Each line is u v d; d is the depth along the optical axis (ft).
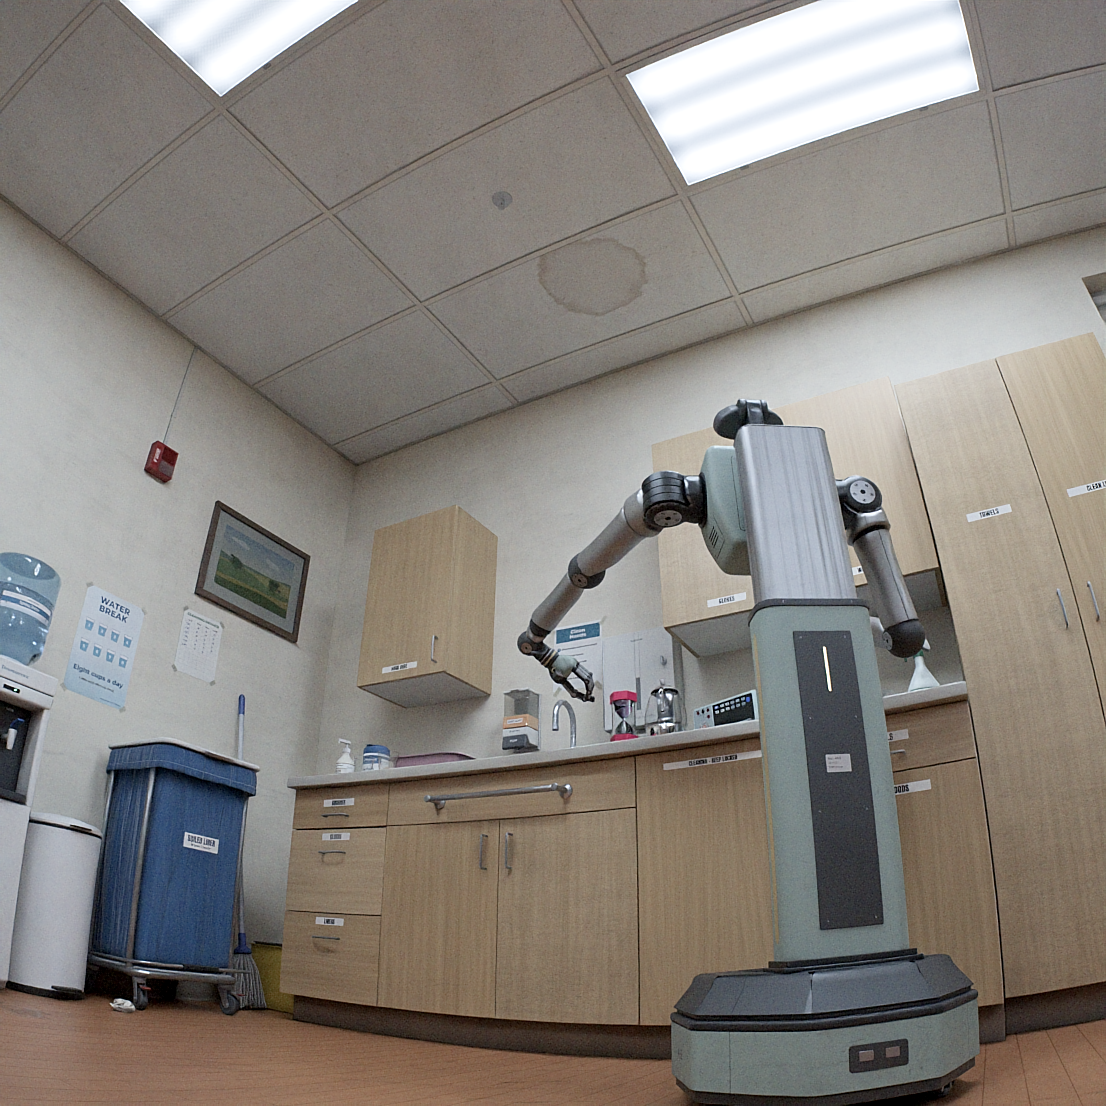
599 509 11.350
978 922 5.211
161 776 8.152
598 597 10.726
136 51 7.204
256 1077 4.391
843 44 7.236
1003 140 8.037
